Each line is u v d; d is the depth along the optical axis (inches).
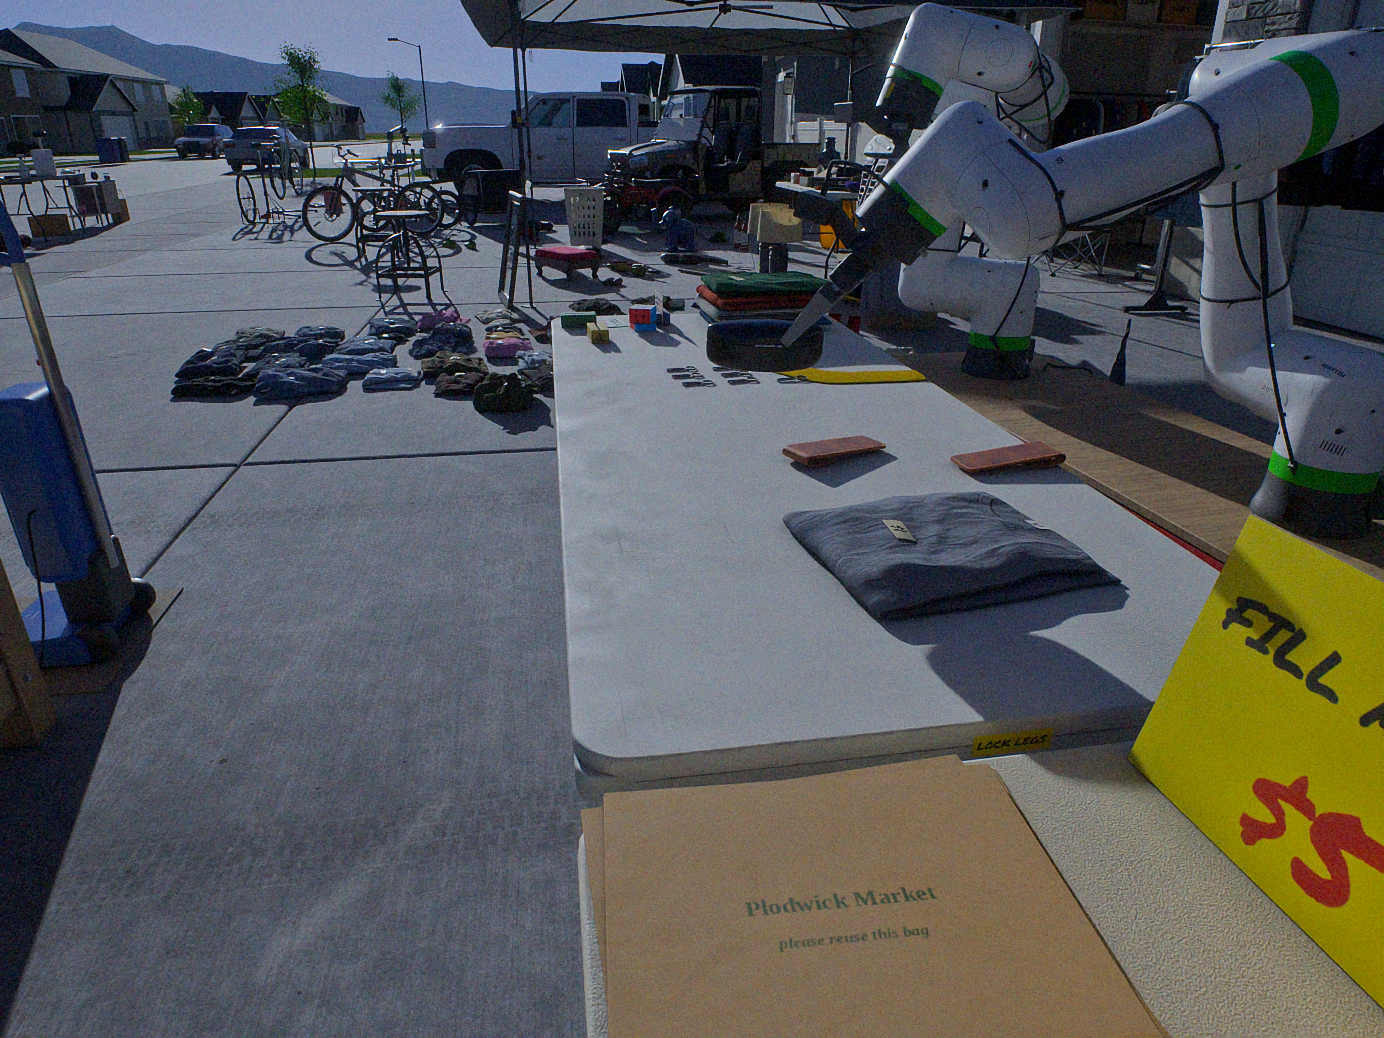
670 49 366.30
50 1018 49.02
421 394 168.24
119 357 194.88
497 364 190.16
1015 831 23.78
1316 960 20.51
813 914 21.16
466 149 599.96
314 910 56.67
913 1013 18.66
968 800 24.94
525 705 77.58
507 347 195.41
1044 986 19.26
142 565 101.55
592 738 28.18
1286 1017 19.15
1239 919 21.66
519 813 65.23
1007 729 29.34
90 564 80.59
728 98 510.11
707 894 21.73
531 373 178.18
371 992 51.25
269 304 254.79
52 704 73.35
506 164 602.36
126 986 51.12
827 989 19.22
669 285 289.56
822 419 59.74
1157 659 32.66
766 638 33.86
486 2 252.30
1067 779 26.51
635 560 39.90
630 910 21.25
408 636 87.90
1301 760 21.95
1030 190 36.59
